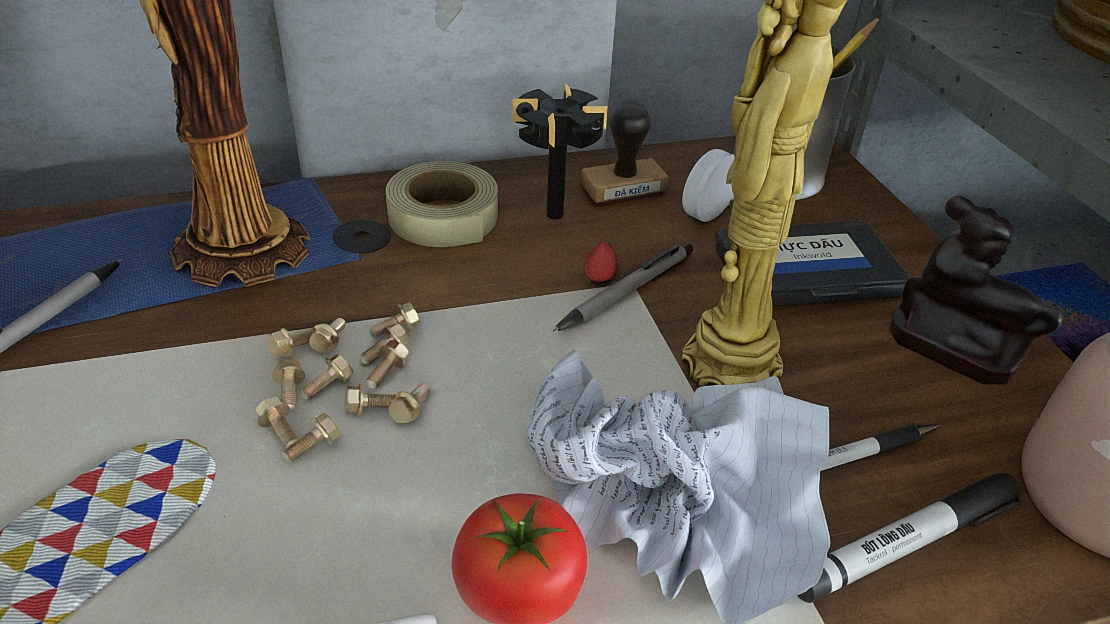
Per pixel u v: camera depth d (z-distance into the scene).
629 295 0.575
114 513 0.421
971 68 0.630
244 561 0.408
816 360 0.534
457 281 0.581
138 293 0.554
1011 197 1.084
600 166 0.670
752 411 0.447
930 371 0.531
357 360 0.516
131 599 0.390
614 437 0.417
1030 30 0.692
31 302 0.544
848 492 0.455
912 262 0.619
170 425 0.471
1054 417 0.432
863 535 0.435
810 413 0.445
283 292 0.565
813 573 0.388
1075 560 0.428
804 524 0.421
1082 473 0.415
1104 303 0.871
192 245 0.564
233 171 0.545
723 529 0.421
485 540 0.370
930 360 0.539
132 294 0.553
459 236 0.606
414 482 0.448
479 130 0.694
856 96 0.757
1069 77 0.624
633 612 0.395
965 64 0.635
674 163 0.714
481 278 0.585
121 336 0.526
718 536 0.420
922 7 0.723
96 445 0.458
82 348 0.516
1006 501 0.443
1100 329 0.839
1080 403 0.413
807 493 0.423
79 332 0.527
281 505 0.433
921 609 0.404
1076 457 0.416
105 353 0.514
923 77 0.675
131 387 0.492
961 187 1.050
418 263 0.595
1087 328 0.839
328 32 0.615
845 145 0.783
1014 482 0.446
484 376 0.510
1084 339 0.826
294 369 0.486
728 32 0.836
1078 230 0.978
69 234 0.601
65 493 0.429
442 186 0.651
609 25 0.671
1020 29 0.693
